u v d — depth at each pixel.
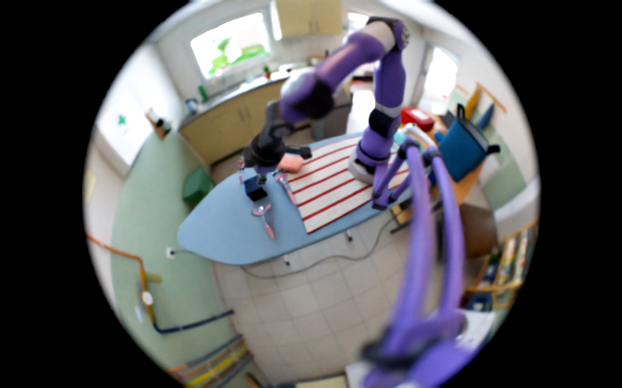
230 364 0.337
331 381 0.359
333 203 0.415
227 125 1.339
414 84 1.793
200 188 0.980
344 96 1.124
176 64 0.451
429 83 4.160
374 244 1.142
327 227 0.384
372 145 0.332
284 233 0.384
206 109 0.992
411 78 1.644
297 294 0.991
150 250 0.408
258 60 1.153
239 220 0.411
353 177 0.453
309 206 0.416
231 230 0.396
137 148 0.320
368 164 0.374
